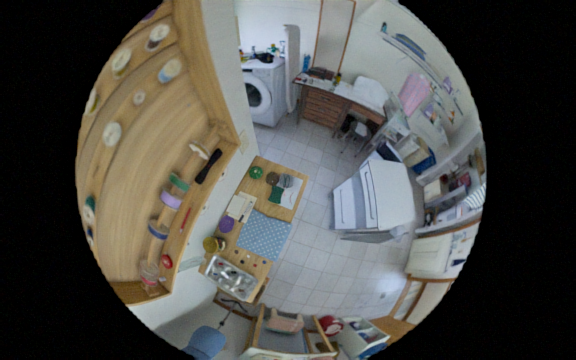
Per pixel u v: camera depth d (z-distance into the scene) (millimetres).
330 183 1540
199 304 486
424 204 1333
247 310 827
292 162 1654
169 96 157
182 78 161
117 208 85
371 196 645
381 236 679
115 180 83
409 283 703
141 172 150
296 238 1265
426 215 1189
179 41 87
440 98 454
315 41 1061
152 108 132
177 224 267
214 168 344
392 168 662
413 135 1307
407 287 672
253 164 737
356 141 1831
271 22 918
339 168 1632
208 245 434
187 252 366
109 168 66
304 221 1347
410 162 1590
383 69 933
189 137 263
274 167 731
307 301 910
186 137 253
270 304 893
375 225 556
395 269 942
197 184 322
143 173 156
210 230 529
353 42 839
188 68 152
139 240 139
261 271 493
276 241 558
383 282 887
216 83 190
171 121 192
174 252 228
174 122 201
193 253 411
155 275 125
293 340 423
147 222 175
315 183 1538
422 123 1090
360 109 1218
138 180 145
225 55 228
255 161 745
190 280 389
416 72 582
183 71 146
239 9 676
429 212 1151
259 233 567
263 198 655
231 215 587
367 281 952
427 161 1234
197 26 67
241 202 627
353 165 1658
